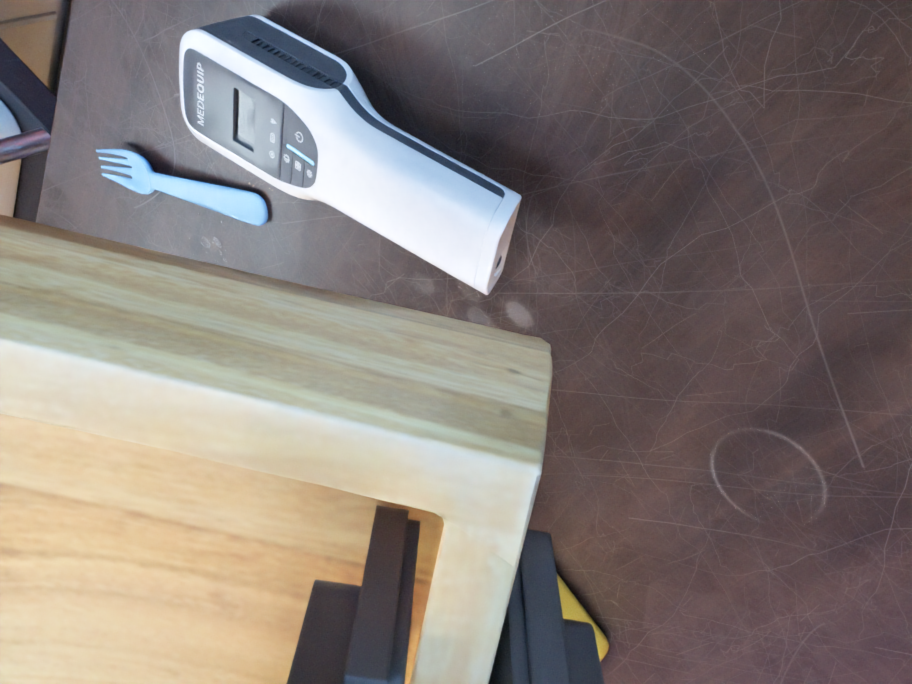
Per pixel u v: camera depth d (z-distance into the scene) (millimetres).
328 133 479
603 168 458
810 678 517
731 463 487
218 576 172
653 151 438
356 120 485
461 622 119
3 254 144
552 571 137
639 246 464
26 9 1666
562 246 492
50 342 118
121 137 690
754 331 447
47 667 183
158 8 605
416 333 147
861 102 378
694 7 400
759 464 477
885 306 406
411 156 470
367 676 112
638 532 547
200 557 171
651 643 580
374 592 126
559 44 444
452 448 113
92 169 731
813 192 403
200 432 116
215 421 115
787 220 415
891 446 432
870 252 400
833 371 432
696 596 541
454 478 113
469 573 117
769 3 382
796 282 424
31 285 135
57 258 147
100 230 762
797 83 389
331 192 491
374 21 505
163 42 617
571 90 451
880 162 383
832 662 504
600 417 527
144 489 168
